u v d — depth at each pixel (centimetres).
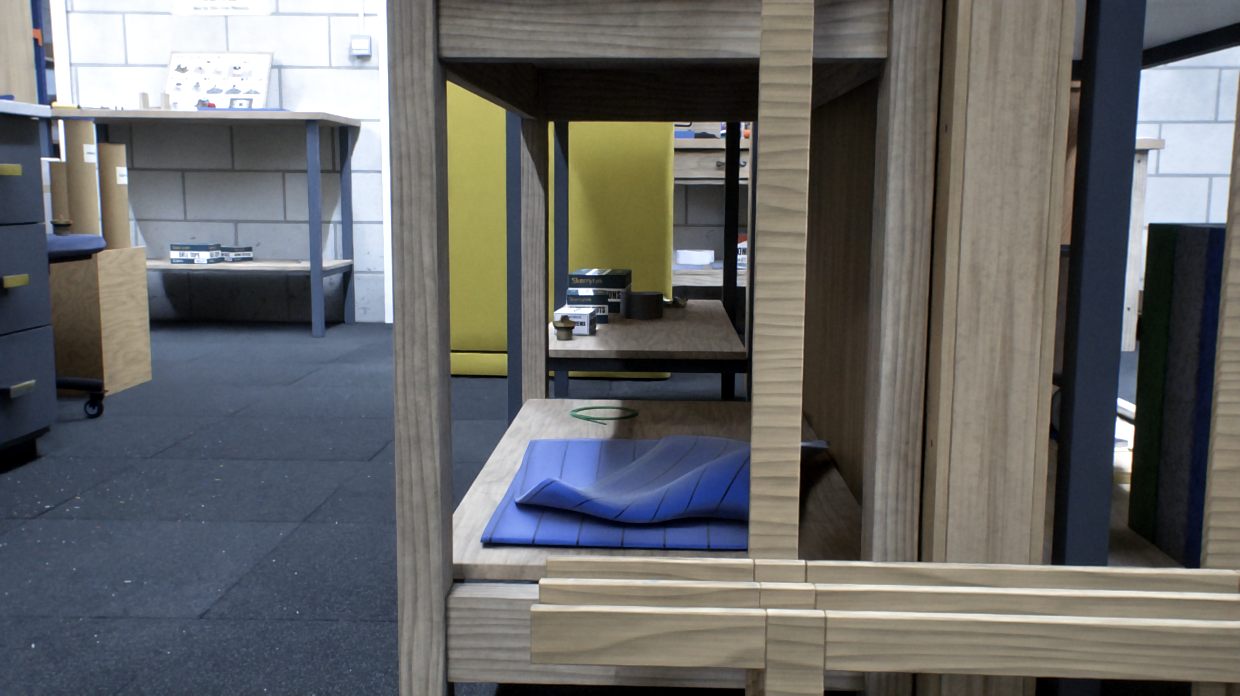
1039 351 108.9
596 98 216.1
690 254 499.8
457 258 386.2
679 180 464.6
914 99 110.0
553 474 154.1
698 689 149.4
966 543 111.6
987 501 110.9
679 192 533.6
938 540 111.7
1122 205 109.7
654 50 112.1
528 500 137.3
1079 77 243.8
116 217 366.9
